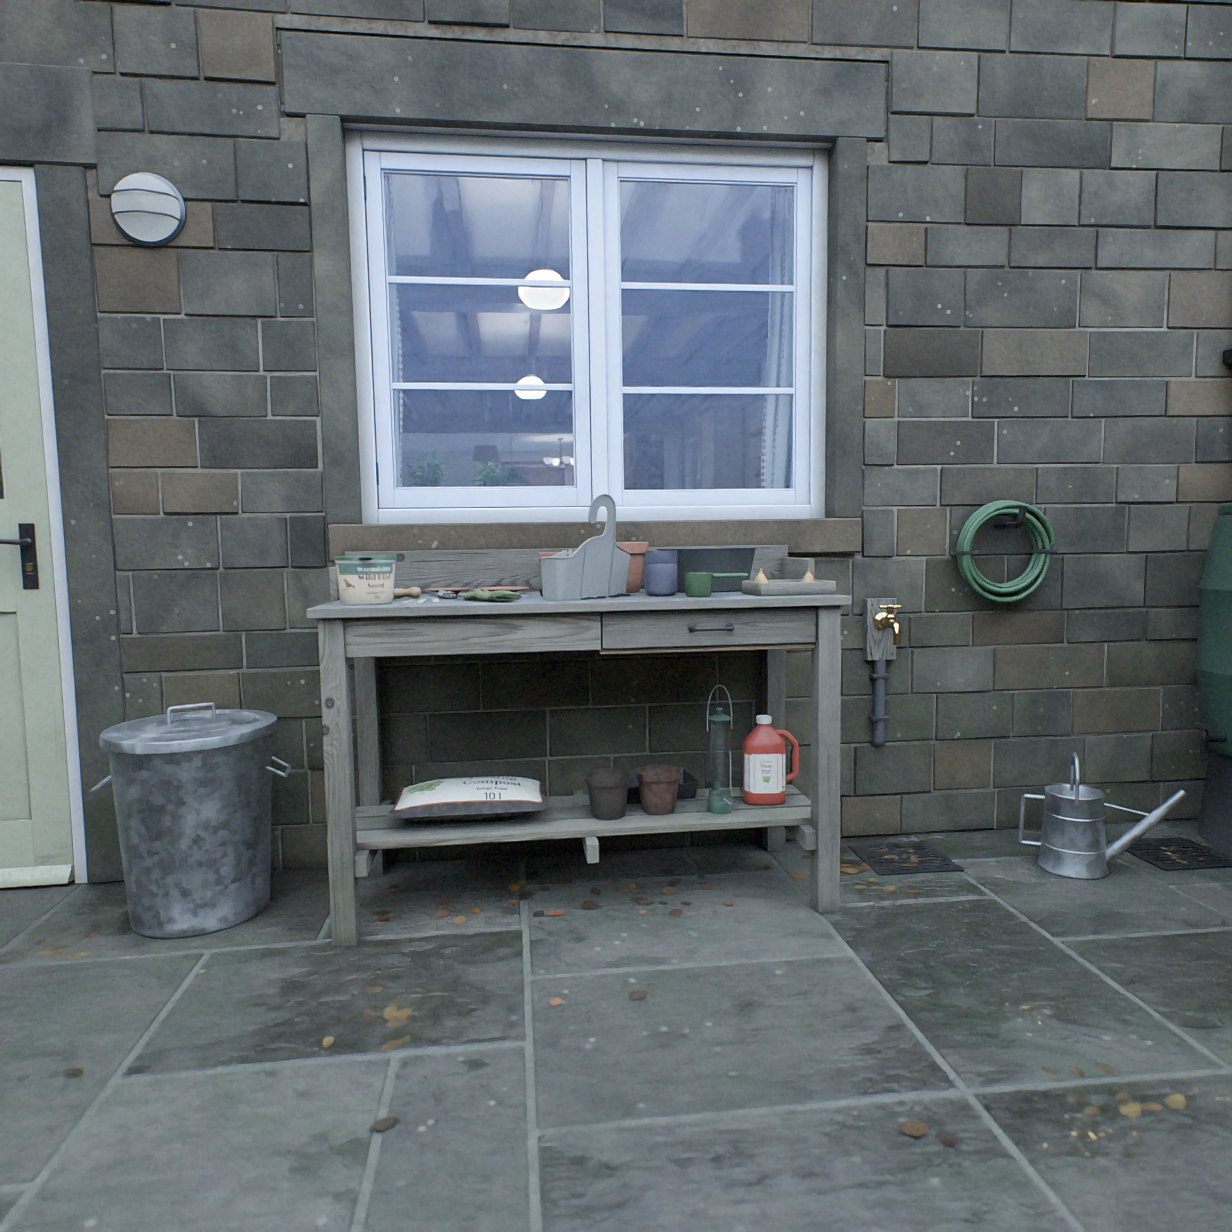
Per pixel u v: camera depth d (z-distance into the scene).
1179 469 2.906
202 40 2.434
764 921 2.259
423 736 2.670
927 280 2.740
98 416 2.481
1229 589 2.621
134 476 2.512
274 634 2.596
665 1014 1.825
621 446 2.778
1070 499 2.868
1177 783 3.000
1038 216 2.770
